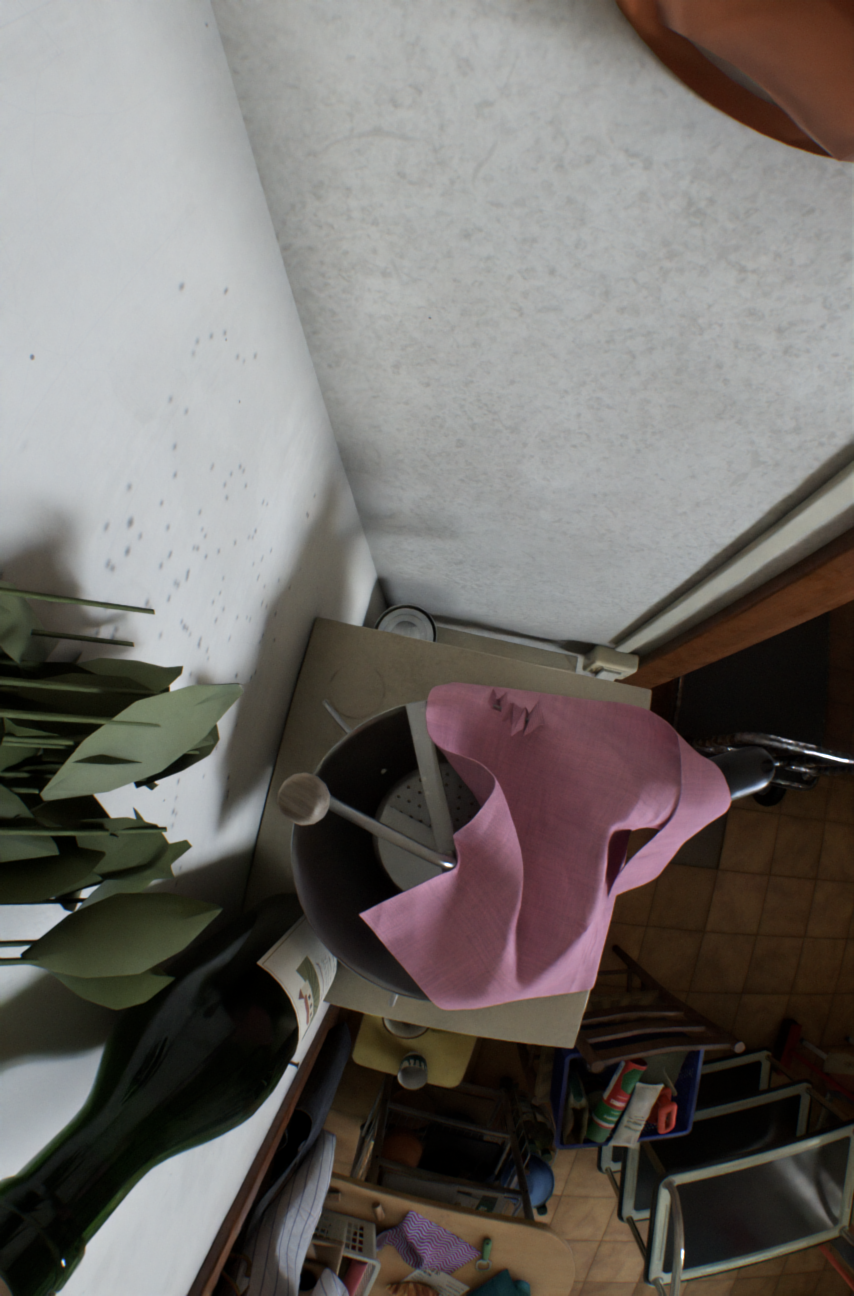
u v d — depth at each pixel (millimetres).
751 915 1686
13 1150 109
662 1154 1134
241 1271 462
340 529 416
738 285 158
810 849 1742
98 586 149
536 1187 1096
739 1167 907
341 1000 331
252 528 257
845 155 74
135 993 113
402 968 273
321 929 265
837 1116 988
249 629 284
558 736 289
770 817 1779
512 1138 1184
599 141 120
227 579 243
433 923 258
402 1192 847
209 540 216
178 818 235
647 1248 854
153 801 208
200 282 149
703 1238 852
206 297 156
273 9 89
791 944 1648
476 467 346
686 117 104
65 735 101
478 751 300
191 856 255
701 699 1602
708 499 308
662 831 288
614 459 298
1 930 116
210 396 183
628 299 184
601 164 128
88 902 113
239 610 265
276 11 90
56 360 103
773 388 203
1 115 58
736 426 237
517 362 240
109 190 94
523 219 158
